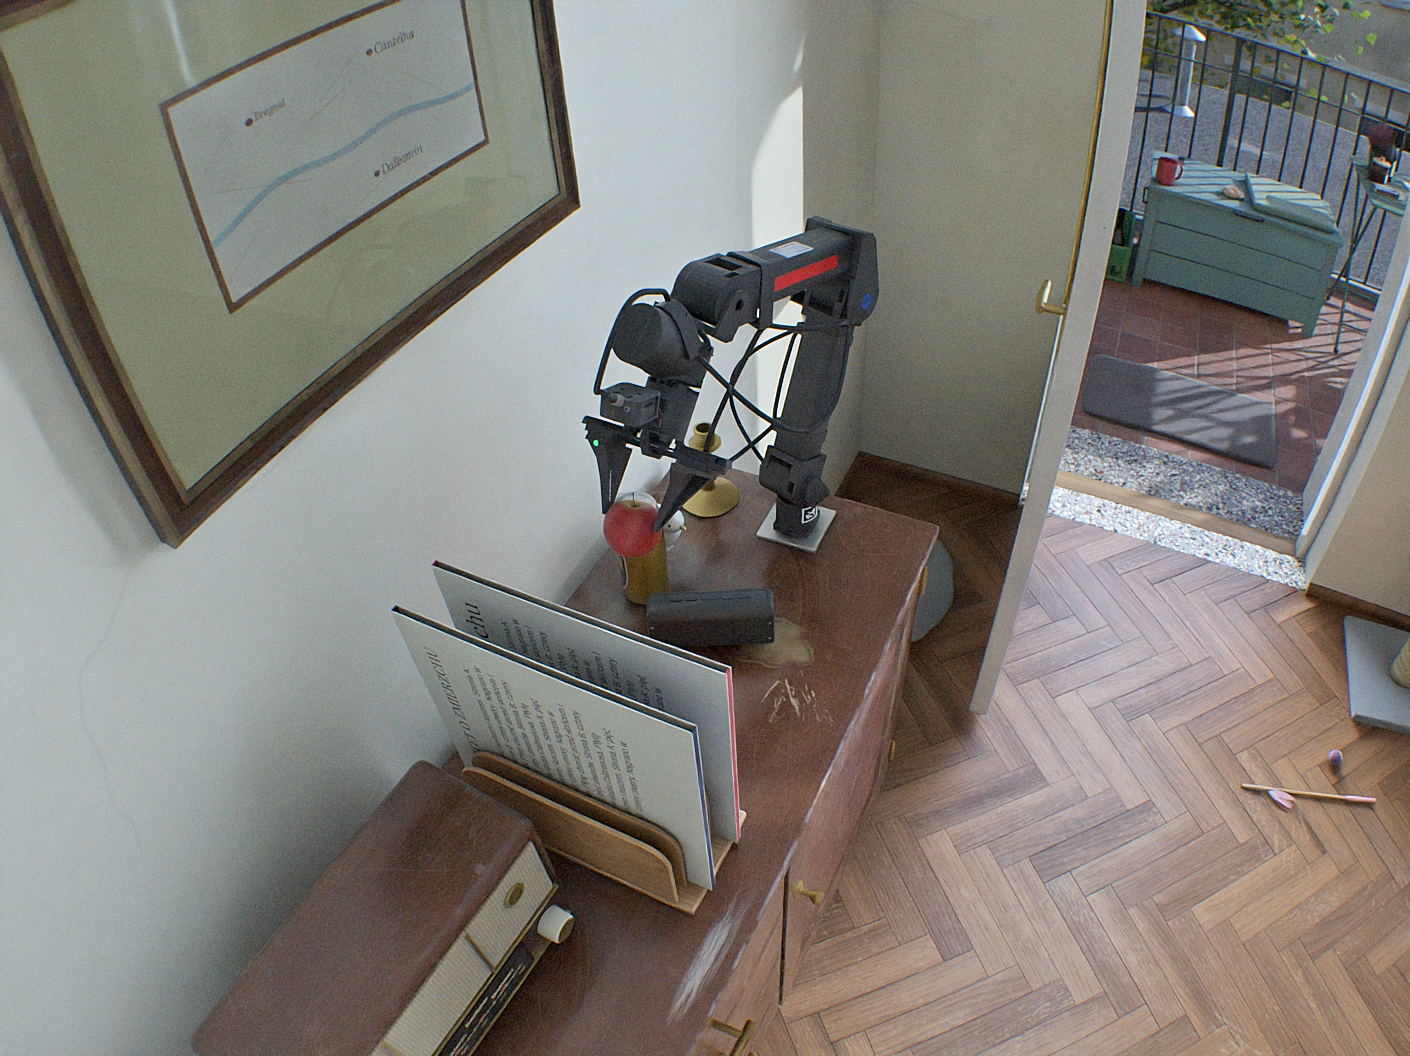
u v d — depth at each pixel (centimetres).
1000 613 179.8
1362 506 198.6
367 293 75.2
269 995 65.9
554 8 86.8
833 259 102.4
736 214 144.2
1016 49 171.5
